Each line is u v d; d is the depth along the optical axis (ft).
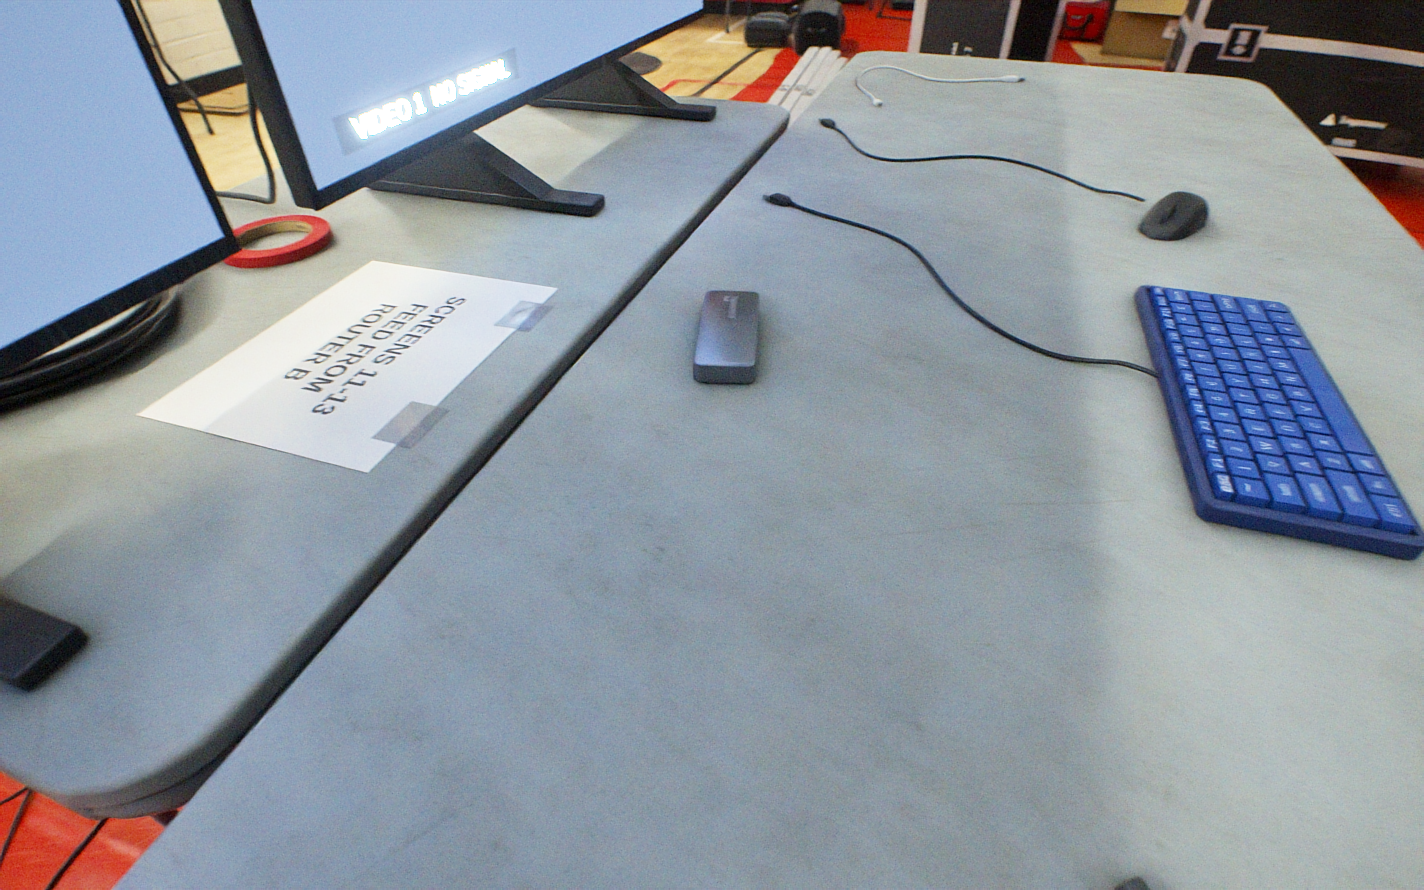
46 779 1.063
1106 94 3.986
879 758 1.079
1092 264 2.342
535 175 2.749
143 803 1.126
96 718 1.137
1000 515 1.467
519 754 1.090
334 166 1.962
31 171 1.309
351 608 1.367
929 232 2.540
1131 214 2.663
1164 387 1.761
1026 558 1.378
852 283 2.245
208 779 1.066
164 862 0.971
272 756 1.088
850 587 1.330
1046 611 1.282
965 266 2.333
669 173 3.023
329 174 1.952
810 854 0.976
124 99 1.432
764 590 1.327
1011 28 9.581
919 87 4.102
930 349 1.949
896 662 1.206
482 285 2.258
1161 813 1.009
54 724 1.129
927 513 1.474
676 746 1.098
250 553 1.408
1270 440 1.546
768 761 1.078
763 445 1.645
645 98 3.615
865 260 2.370
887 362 1.902
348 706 1.153
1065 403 1.757
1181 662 1.196
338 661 1.217
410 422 1.721
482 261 2.396
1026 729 1.110
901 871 0.958
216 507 1.508
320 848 0.986
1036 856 0.969
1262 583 1.322
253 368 1.913
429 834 1.000
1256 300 2.027
